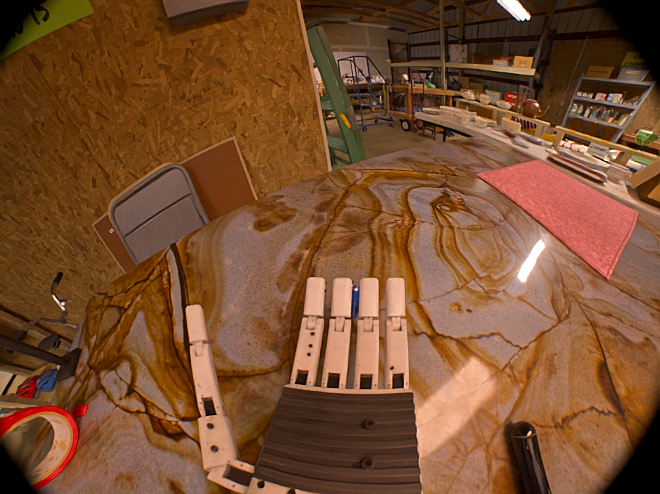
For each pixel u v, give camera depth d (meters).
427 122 1.158
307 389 0.098
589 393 0.070
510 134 0.737
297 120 0.846
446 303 0.202
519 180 0.351
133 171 0.599
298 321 0.223
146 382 0.168
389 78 5.580
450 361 0.156
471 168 0.416
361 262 0.268
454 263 0.237
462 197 0.333
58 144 0.331
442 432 0.108
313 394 0.092
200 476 0.095
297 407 0.085
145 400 0.150
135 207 0.613
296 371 0.116
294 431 0.071
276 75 0.661
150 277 0.319
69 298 0.635
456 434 0.102
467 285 0.210
